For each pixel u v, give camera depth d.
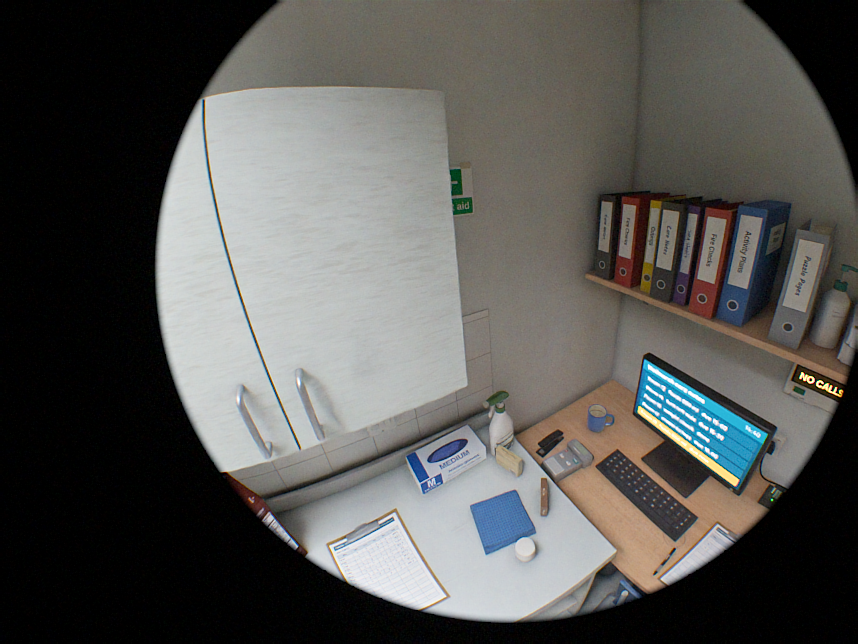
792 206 0.842
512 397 1.258
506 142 0.930
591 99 1.066
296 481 0.825
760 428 0.797
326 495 0.856
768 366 0.983
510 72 0.872
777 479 0.964
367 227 0.482
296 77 0.599
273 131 0.376
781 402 0.953
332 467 0.883
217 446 0.418
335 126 0.417
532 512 0.838
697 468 1.074
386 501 0.864
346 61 0.644
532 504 0.862
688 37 0.972
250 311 0.416
